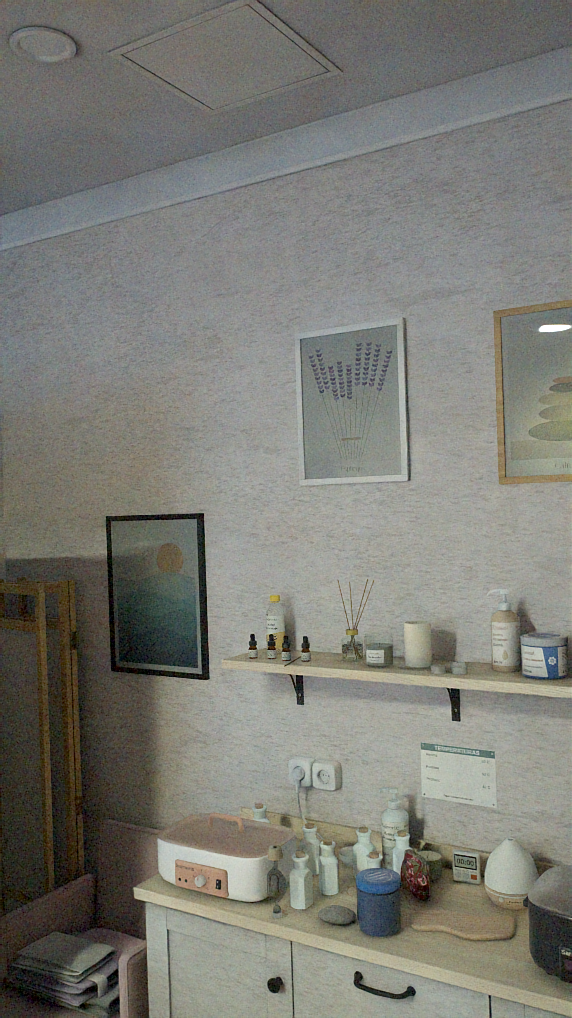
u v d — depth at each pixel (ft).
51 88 7.272
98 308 9.835
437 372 7.737
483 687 6.831
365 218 8.073
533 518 7.319
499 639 7.126
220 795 9.089
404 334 7.867
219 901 7.226
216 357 8.994
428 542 7.816
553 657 6.766
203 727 9.186
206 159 8.756
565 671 6.814
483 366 7.516
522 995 5.784
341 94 7.543
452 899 7.126
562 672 6.791
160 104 7.620
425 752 7.867
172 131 8.169
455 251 7.625
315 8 6.228
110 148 8.505
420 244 7.795
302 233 8.428
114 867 9.525
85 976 8.022
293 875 7.048
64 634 9.605
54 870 9.809
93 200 9.657
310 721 8.499
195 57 6.828
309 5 6.188
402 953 6.296
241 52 6.775
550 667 6.765
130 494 9.646
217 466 9.017
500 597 7.482
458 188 7.599
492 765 7.543
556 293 7.180
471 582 7.615
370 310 8.066
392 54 6.899
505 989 5.844
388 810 7.734
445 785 7.773
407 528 7.920
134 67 6.946
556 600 7.234
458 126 7.548
